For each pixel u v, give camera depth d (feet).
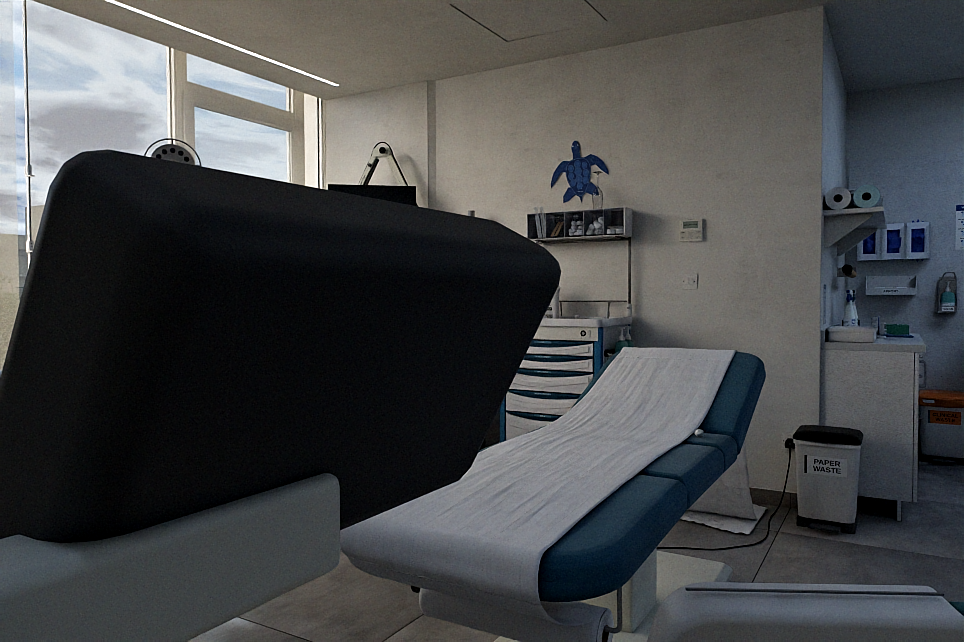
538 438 7.513
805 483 10.888
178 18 11.923
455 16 11.885
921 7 11.590
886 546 10.076
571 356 12.144
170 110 14.616
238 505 0.600
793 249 11.812
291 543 0.644
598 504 5.368
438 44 13.199
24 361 0.514
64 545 0.500
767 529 10.830
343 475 0.737
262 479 0.626
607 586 4.526
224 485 0.587
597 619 5.368
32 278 0.507
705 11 11.718
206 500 0.578
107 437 0.482
